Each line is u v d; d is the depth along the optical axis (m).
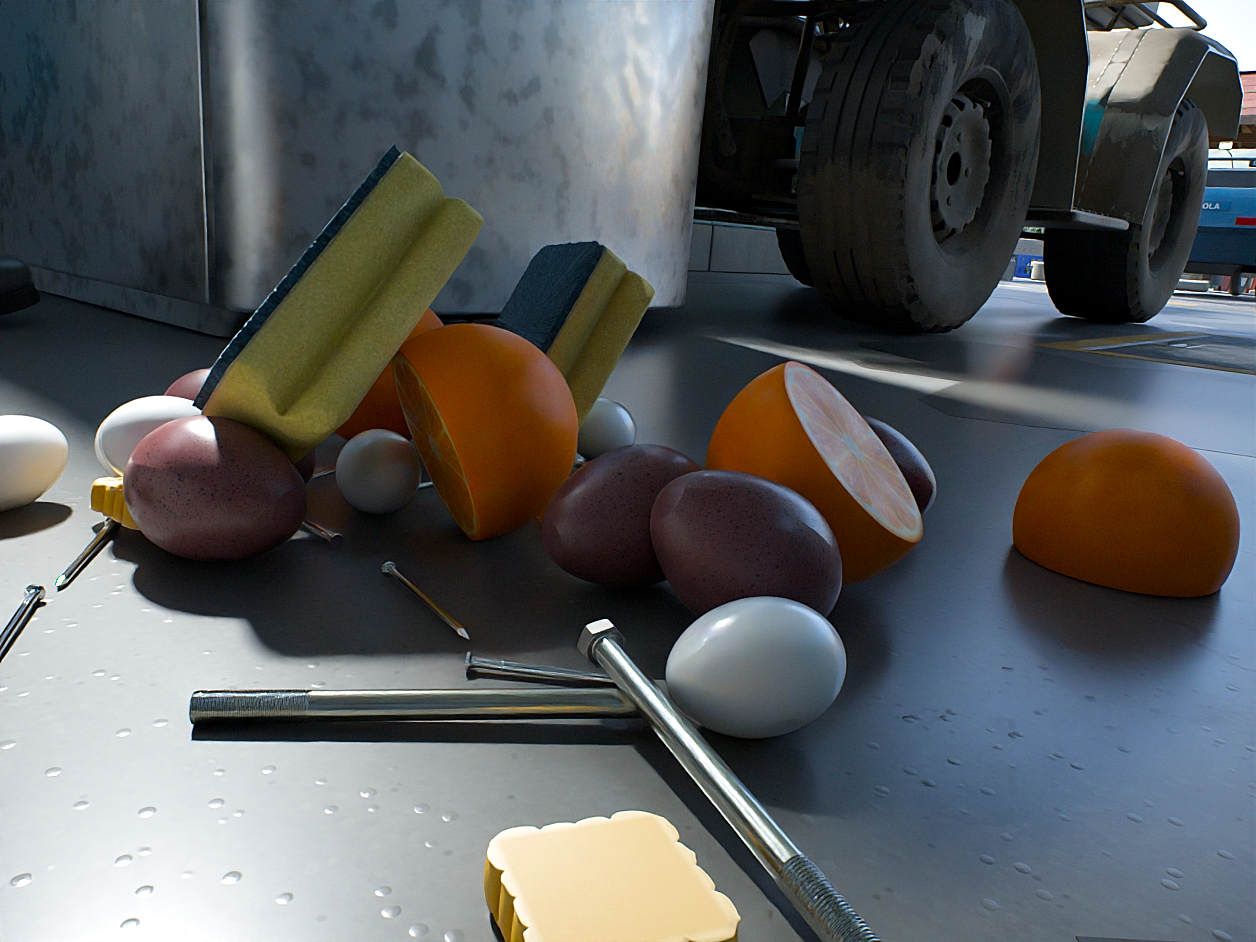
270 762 0.249
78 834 0.216
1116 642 0.375
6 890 0.198
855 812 0.248
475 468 0.383
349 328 0.384
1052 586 0.435
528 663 0.316
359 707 0.266
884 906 0.213
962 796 0.259
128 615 0.329
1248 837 0.252
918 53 1.472
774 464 0.363
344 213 0.381
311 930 0.193
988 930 0.209
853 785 0.260
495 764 0.256
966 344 1.615
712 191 1.970
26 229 1.190
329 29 0.871
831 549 0.328
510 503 0.398
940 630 0.373
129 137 0.979
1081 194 2.328
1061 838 0.244
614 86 1.150
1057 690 0.329
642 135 1.219
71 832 0.217
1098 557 0.435
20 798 0.227
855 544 0.364
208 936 0.189
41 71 1.092
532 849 0.201
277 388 0.358
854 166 1.517
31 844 0.212
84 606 0.333
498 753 0.262
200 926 0.192
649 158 1.243
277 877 0.207
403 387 0.430
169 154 0.932
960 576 0.438
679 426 0.730
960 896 0.219
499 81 1.010
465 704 0.270
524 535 0.446
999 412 0.918
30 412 0.607
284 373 0.359
